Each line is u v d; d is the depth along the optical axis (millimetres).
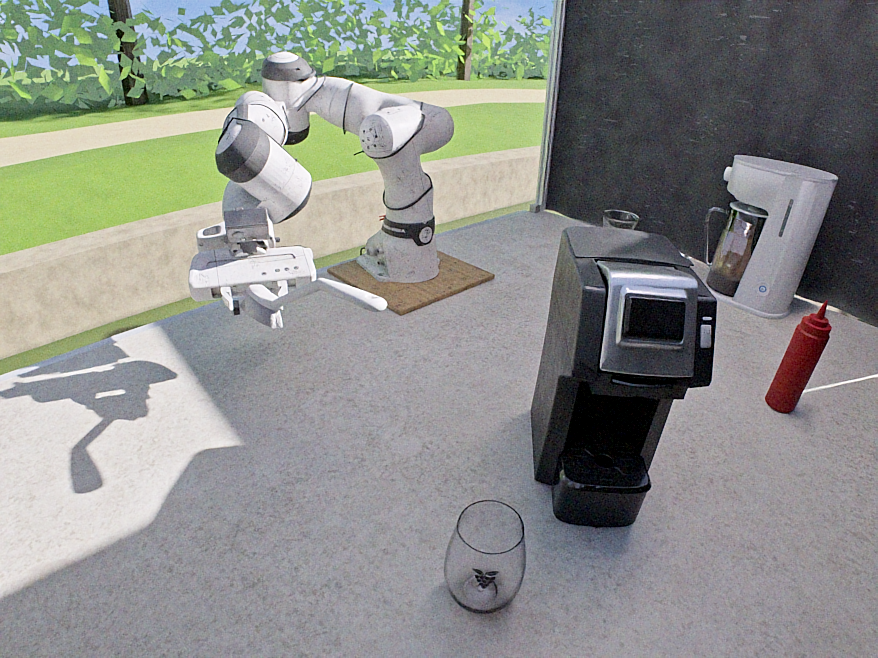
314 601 493
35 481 606
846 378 853
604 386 477
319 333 968
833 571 505
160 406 761
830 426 733
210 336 951
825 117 994
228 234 715
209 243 775
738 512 591
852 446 689
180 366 860
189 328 977
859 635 439
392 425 742
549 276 1222
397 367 873
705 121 1211
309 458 678
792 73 1010
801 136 1041
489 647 454
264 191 791
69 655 416
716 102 1165
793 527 564
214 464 659
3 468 621
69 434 692
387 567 534
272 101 984
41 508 568
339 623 473
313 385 823
